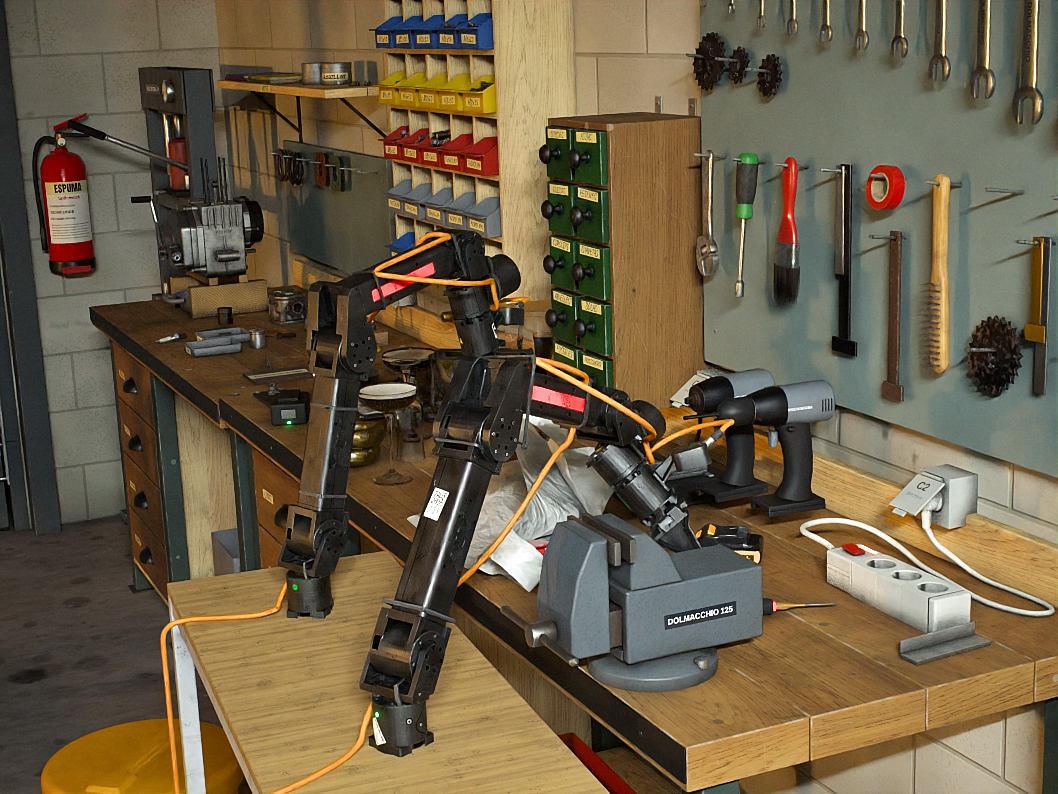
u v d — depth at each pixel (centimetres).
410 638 183.5
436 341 410.8
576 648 192.3
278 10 501.4
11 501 571.5
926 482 231.4
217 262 465.1
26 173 551.2
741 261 265.2
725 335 282.0
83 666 449.4
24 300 549.1
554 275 299.1
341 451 227.3
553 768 180.0
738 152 270.6
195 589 241.2
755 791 299.4
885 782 261.4
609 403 194.2
